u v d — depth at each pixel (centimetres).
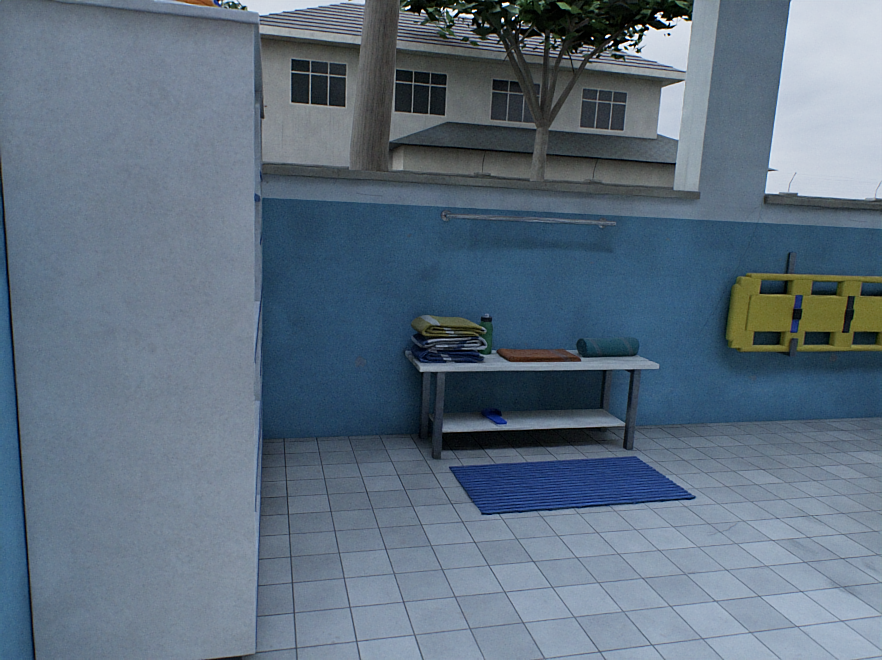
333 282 305.7
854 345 374.1
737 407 373.3
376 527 231.1
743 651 173.7
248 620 152.3
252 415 143.7
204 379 139.9
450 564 209.3
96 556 141.3
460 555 215.1
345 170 294.8
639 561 216.8
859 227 370.4
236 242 136.3
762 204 352.7
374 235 306.2
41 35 121.4
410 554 214.1
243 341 140.3
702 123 338.3
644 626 182.3
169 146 129.9
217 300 137.5
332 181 297.2
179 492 143.0
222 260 136.3
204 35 127.8
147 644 147.6
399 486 266.0
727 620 186.9
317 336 308.6
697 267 350.3
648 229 339.3
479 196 314.7
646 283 344.8
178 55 127.3
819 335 377.7
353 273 307.2
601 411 338.5
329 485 263.7
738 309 349.8
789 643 178.0
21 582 135.5
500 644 171.7
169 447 140.8
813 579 211.0
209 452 143.0
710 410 369.3
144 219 131.3
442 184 308.3
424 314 319.1
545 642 173.4
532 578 203.6
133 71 126.0
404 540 223.0
